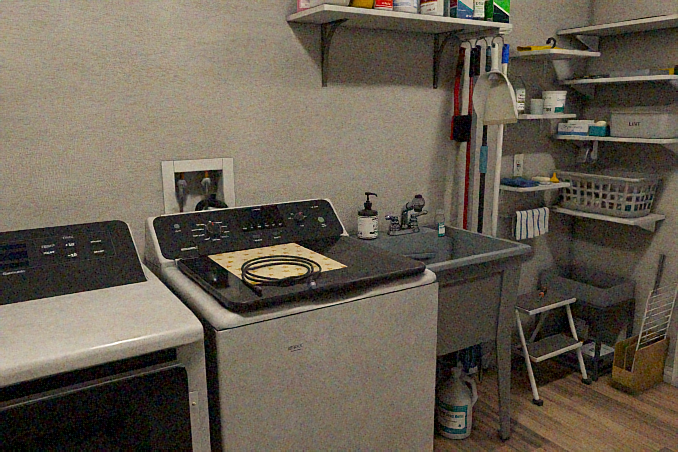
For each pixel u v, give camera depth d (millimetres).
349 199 2343
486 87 2378
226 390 1318
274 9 2019
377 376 1567
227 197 2045
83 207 1795
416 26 2207
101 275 1517
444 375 2654
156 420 1202
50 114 1698
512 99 2227
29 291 1415
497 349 2223
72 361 1108
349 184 2330
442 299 1999
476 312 2116
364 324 1508
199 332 1242
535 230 2877
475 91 2385
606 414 2546
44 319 1261
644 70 2504
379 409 1594
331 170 2271
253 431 1379
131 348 1166
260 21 1999
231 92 1989
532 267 3078
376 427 1600
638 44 2768
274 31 2034
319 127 2205
